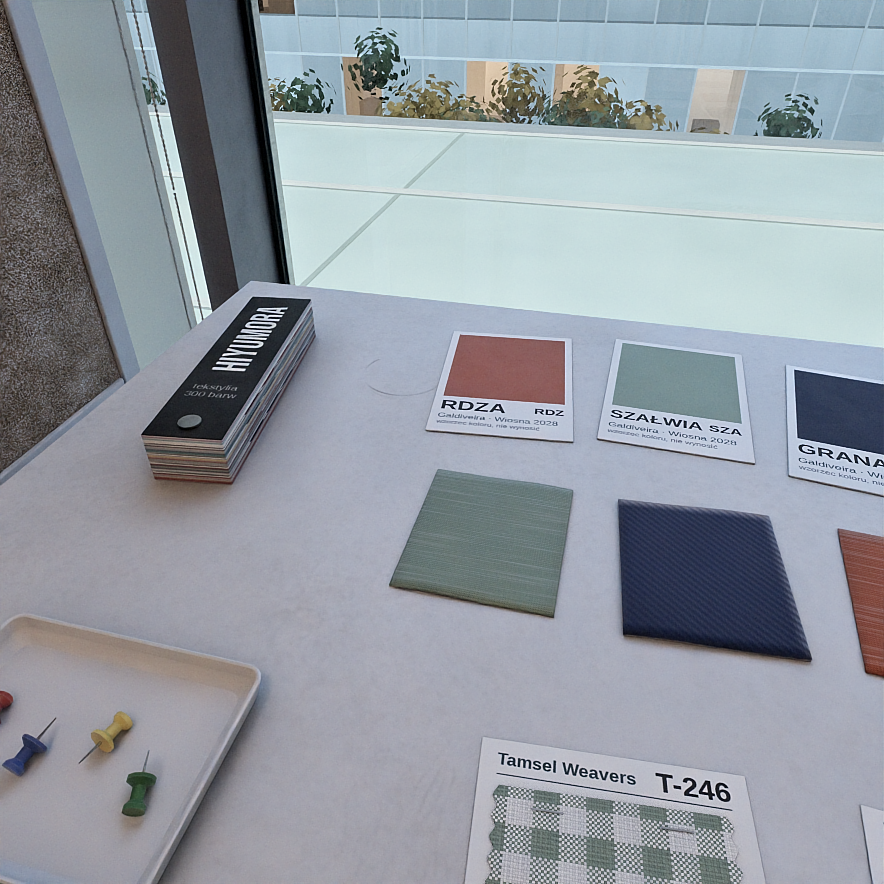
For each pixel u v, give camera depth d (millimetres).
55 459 444
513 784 271
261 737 288
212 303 1076
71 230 667
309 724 293
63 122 633
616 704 301
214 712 293
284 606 345
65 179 645
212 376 462
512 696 304
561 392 508
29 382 644
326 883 243
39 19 858
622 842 252
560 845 252
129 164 941
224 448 408
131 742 282
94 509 405
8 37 571
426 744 285
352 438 463
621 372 532
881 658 318
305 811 263
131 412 489
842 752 283
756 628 331
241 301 642
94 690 302
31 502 410
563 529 389
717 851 250
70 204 656
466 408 490
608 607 345
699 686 308
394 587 355
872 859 249
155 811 259
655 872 244
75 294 684
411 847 253
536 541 381
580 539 384
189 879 244
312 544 381
